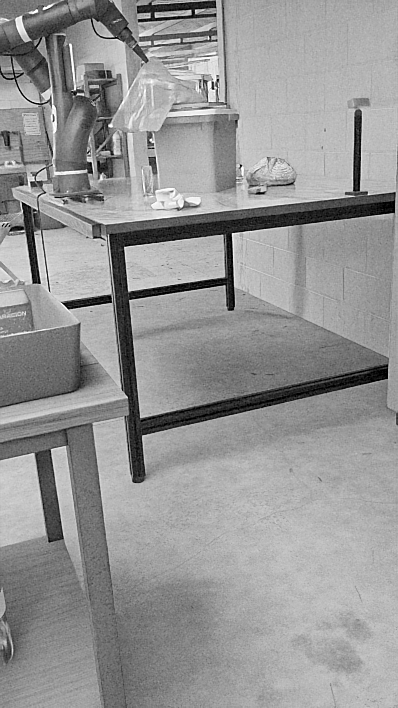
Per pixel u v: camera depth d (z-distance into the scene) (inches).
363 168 128.37
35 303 48.81
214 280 166.66
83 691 48.64
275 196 96.30
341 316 144.71
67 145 104.00
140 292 159.88
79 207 97.38
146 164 266.79
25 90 332.12
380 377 102.17
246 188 110.28
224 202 92.79
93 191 107.08
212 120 102.90
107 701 46.05
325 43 132.70
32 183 139.40
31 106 335.33
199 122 103.71
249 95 166.08
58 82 102.00
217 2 173.41
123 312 83.21
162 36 608.40
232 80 173.25
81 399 38.36
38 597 58.78
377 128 122.41
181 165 107.65
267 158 111.95
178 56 964.96
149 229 80.65
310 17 135.94
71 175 105.55
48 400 38.51
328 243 144.40
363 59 122.66
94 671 50.37
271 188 107.85
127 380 85.65
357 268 135.96
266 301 177.52
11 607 57.74
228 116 107.11
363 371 101.96
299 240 155.65
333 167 137.64
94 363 44.29
